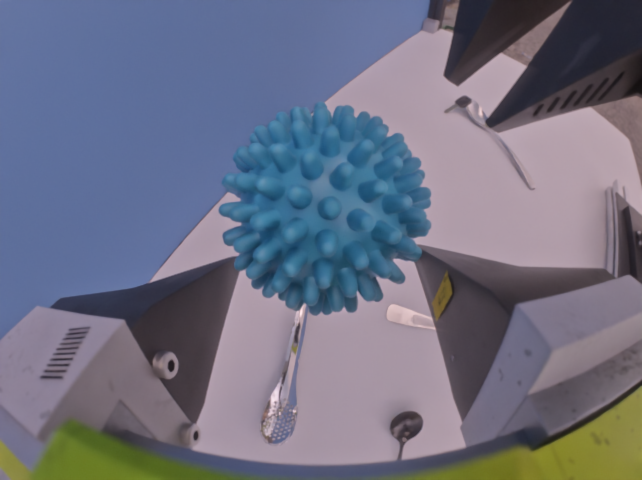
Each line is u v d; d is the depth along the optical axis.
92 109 0.148
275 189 0.061
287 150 0.061
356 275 0.071
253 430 0.225
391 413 0.226
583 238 0.290
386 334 0.263
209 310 0.074
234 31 0.216
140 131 0.200
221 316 0.082
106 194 0.200
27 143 0.111
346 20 0.340
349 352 0.258
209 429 0.225
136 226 0.250
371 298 0.070
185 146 0.256
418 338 0.259
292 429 0.214
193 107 0.236
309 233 0.063
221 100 0.261
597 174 0.344
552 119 0.413
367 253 0.067
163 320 0.052
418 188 0.073
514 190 0.333
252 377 0.251
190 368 0.059
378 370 0.248
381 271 0.064
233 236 0.074
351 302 0.079
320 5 0.279
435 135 0.386
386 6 0.396
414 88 0.447
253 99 0.300
